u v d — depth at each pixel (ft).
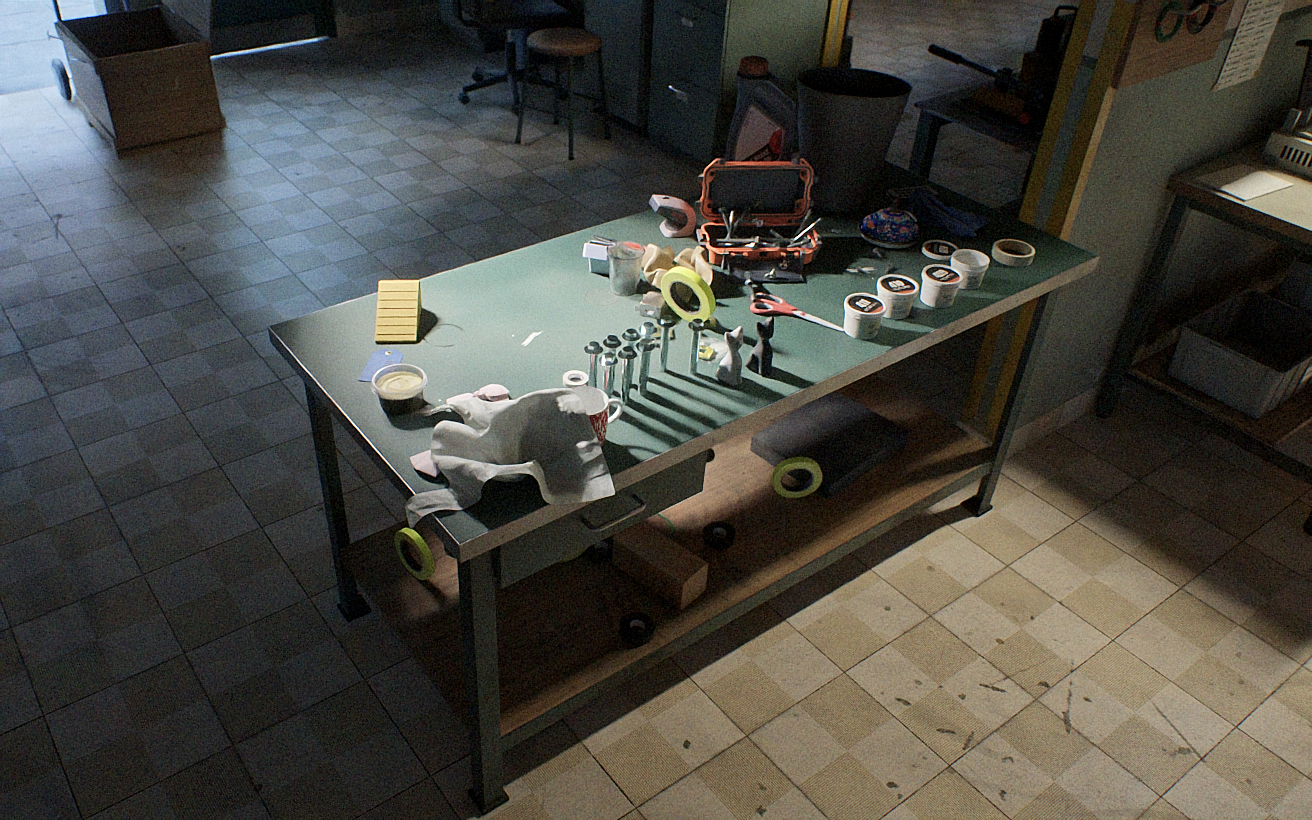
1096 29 7.853
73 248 13.087
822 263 7.854
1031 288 7.675
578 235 8.102
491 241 13.554
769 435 9.118
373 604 8.497
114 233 13.433
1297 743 7.672
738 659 8.150
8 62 18.368
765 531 8.383
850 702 7.852
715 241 7.944
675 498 6.458
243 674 7.897
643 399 6.400
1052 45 10.025
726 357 6.497
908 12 22.423
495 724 6.607
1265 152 9.625
